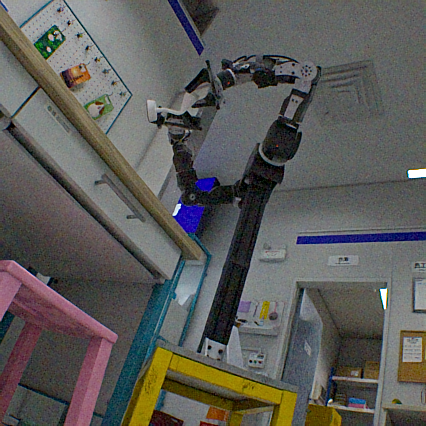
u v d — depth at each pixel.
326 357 5.228
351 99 3.196
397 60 2.758
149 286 1.059
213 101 1.184
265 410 0.879
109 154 0.754
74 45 1.503
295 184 4.318
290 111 1.109
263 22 2.859
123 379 0.823
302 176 4.180
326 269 3.576
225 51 3.183
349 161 3.795
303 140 3.759
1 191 0.798
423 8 2.361
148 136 1.937
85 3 1.575
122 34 1.784
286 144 1.130
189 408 3.318
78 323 0.682
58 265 1.071
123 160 0.788
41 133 0.639
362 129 3.423
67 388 0.961
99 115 1.588
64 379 0.986
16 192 0.781
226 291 1.033
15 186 0.760
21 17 1.299
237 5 2.798
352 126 3.433
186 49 2.267
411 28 2.510
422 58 2.667
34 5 1.346
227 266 1.059
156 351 0.754
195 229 4.053
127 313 1.034
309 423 3.838
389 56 2.755
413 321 2.888
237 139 4.013
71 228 0.843
